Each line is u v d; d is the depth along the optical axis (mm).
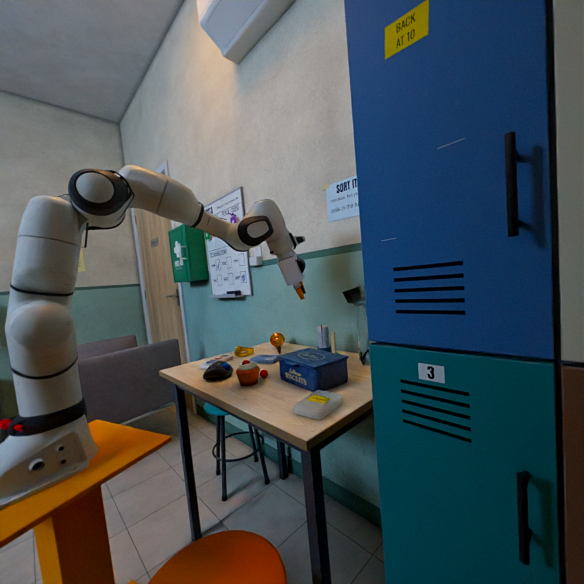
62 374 640
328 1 1075
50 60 2173
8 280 2455
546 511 410
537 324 393
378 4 499
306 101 1204
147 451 696
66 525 641
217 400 802
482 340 443
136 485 1574
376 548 1094
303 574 1020
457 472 493
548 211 372
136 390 1769
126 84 2486
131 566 1105
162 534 1240
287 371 873
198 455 1810
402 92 487
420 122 472
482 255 430
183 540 1201
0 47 2029
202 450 1862
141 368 1797
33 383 609
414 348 527
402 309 531
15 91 2457
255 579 580
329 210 1181
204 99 1776
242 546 656
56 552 626
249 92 1461
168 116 2168
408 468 560
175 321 2543
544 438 402
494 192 411
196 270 1933
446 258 467
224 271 1813
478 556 484
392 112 503
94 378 1595
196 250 1934
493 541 465
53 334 577
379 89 515
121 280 3041
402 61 481
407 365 537
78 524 662
